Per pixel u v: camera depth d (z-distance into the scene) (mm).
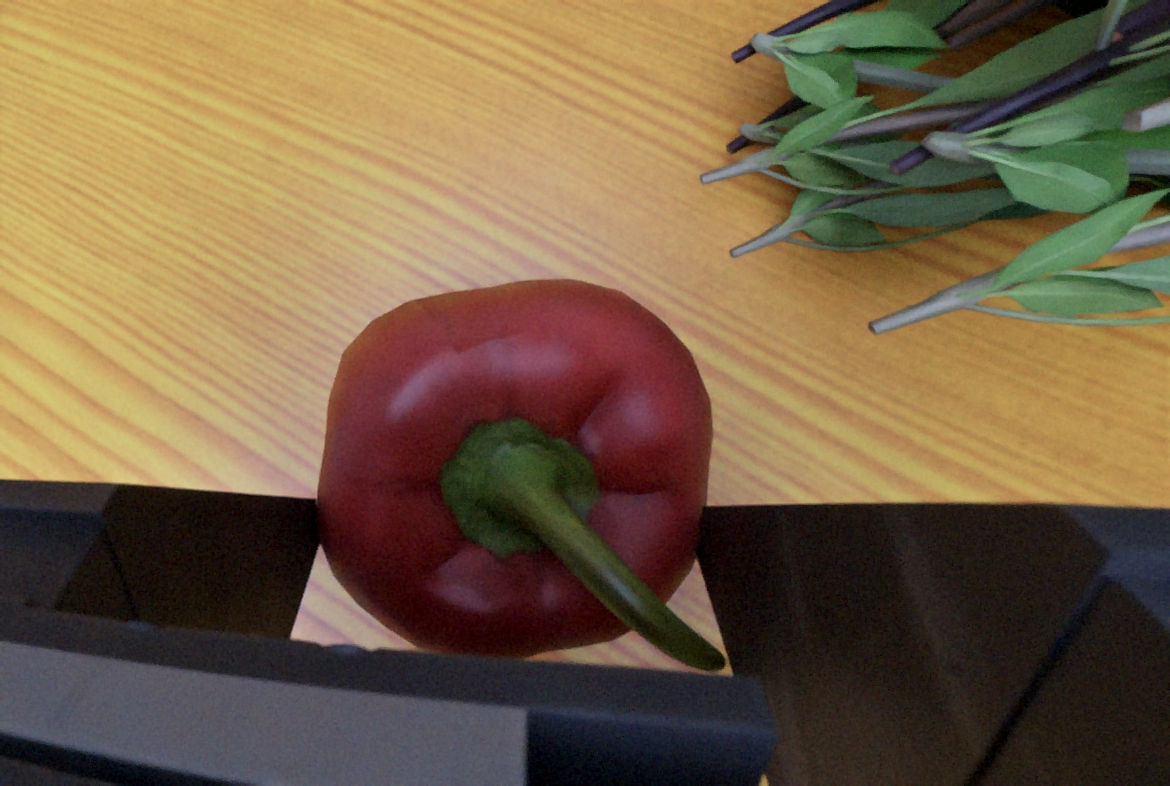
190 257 227
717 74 164
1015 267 96
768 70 159
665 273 171
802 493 158
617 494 129
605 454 127
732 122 163
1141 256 134
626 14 172
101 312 241
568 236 181
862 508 67
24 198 254
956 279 145
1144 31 87
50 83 249
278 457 216
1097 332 136
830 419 155
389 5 199
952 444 146
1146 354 133
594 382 123
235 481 222
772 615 90
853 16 124
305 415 213
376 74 201
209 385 225
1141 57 85
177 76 228
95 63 241
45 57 250
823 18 128
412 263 199
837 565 72
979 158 95
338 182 207
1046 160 92
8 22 257
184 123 228
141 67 234
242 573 114
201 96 225
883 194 150
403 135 199
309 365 212
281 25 213
